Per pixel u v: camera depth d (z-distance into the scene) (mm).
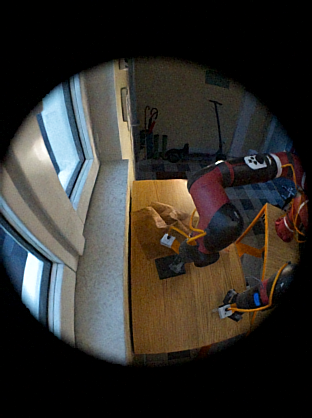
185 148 2502
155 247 691
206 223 335
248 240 1614
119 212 454
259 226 1729
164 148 2516
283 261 686
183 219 778
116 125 504
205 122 2253
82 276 334
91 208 464
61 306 220
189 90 1803
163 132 2419
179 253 471
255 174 370
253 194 2089
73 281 297
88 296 305
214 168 371
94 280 330
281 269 260
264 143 2257
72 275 298
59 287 241
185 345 420
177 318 498
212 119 2197
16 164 135
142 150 1727
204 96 1867
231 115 2091
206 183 352
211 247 339
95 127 500
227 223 295
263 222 1766
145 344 429
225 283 576
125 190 510
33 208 189
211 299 538
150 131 2166
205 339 428
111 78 354
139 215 789
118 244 391
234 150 2613
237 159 379
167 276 594
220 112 2073
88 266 351
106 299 304
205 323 475
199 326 469
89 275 337
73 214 340
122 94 511
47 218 229
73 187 405
